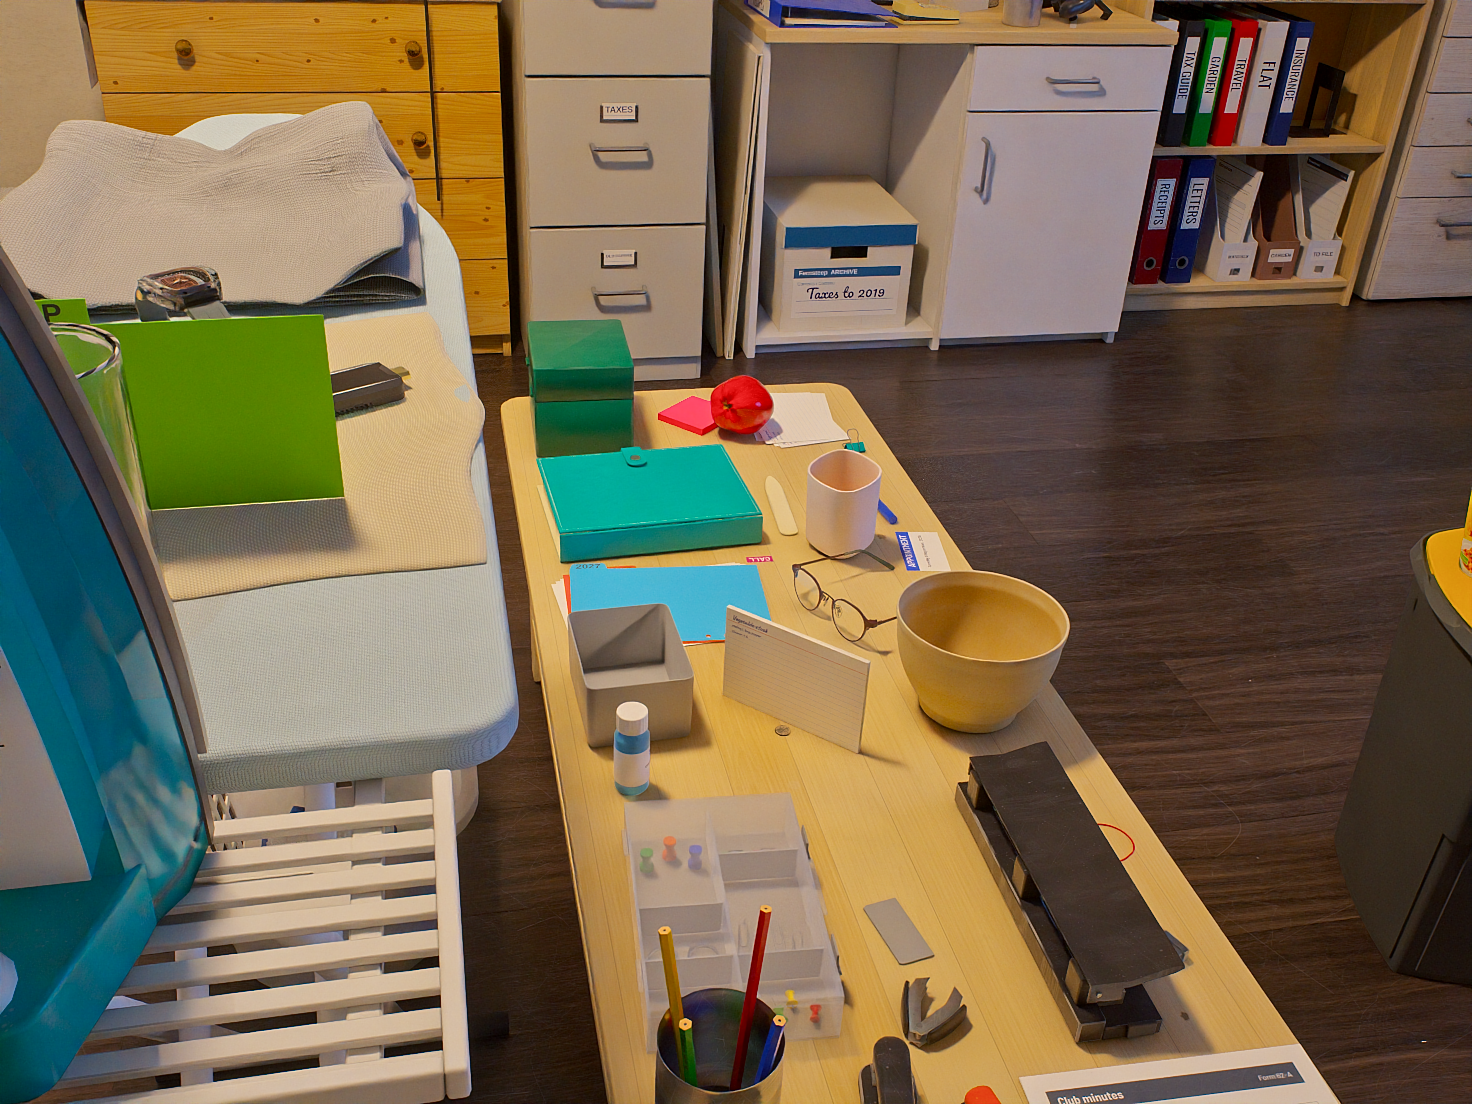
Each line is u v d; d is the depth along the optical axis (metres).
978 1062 0.986
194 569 0.664
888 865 1.155
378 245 0.967
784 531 1.629
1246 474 2.841
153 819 0.477
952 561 1.593
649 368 3.104
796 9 3.012
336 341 0.915
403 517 0.716
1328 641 2.310
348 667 0.602
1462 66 3.473
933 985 1.045
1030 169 3.147
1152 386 3.218
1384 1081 1.539
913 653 1.275
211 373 0.681
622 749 1.224
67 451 0.436
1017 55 3.007
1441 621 1.541
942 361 3.294
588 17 2.686
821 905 1.112
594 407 1.751
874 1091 0.952
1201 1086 0.974
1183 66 3.331
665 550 1.577
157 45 2.709
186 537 0.690
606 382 1.737
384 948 0.489
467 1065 0.436
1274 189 3.752
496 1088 1.481
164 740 0.483
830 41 2.903
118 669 0.452
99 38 2.682
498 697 0.588
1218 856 1.844
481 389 3.040
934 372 3.234
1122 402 3.131
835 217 3.210
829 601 1.507
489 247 3.049
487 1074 1.496
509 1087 1.482
